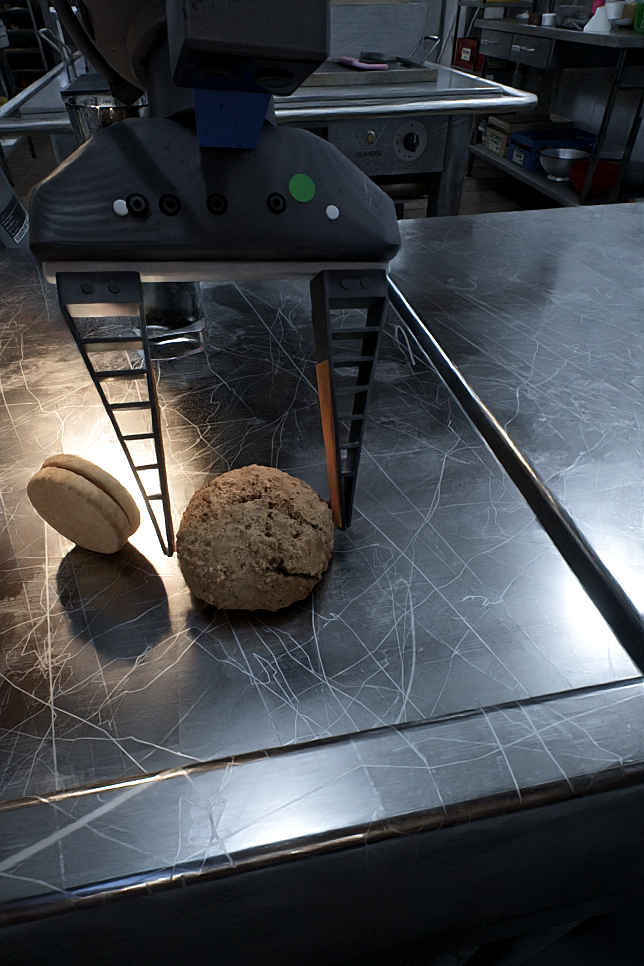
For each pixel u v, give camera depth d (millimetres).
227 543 222
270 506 235
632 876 153
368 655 223
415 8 1629
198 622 235
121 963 109
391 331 427
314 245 233
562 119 3796
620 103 3465
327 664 220
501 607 239
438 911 134
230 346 412
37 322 445
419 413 346
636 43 2478
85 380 379
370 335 260
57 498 238
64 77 1598
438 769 95
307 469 308
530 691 211
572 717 101
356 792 92
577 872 135
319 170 231
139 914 90
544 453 316
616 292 475
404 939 150
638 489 293
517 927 173
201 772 95
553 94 3935
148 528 276
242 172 222
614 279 495
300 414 346
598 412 345
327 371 247
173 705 208
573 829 106
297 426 337
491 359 394
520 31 3154
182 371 386
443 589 246
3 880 84
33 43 5894
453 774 94
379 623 234
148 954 108
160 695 211
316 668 219
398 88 1367
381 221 241
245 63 165
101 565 258
